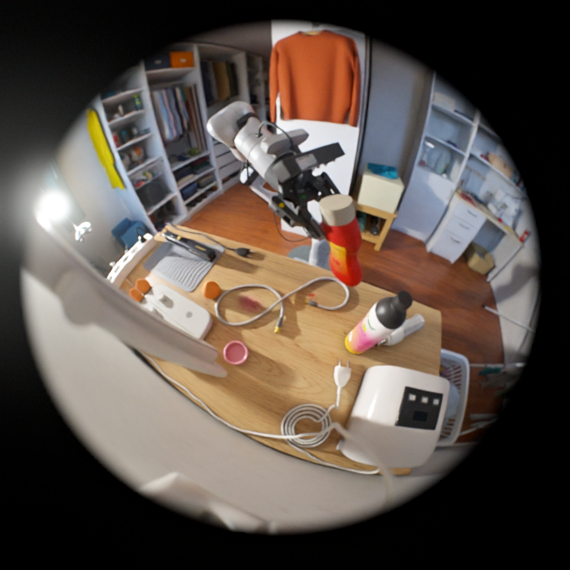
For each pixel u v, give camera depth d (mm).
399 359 323
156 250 580
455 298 1187
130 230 1414
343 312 409
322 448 227
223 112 236
